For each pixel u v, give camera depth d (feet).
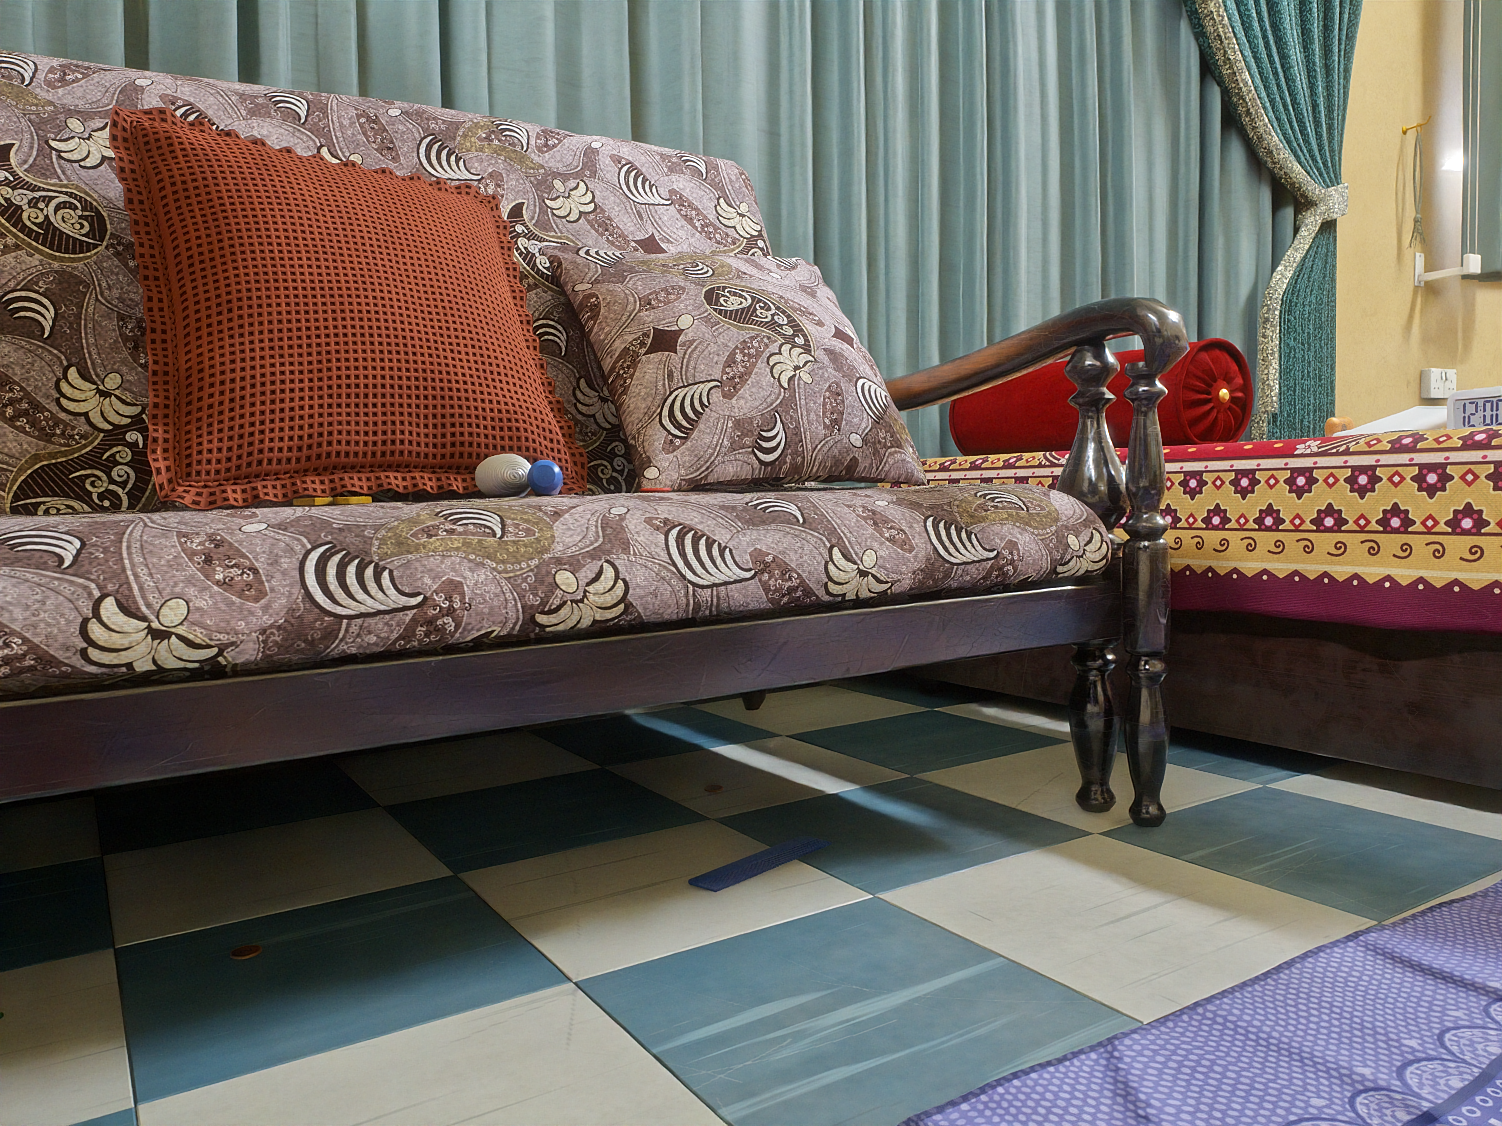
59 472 3.623
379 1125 2.213
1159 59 8.139
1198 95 8.263
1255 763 4.726
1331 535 4.220
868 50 6.877
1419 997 2.587
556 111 5.690
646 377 4.199
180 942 3.169
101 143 3.962
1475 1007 2.531
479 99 5.461
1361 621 4.105
